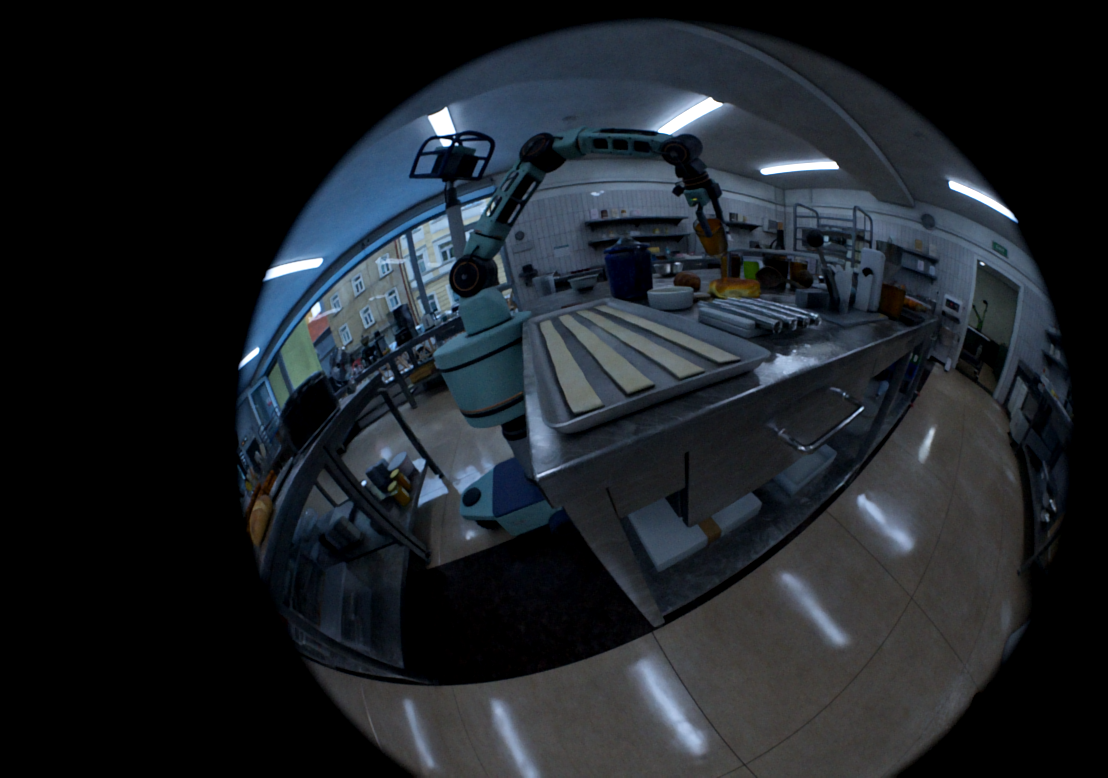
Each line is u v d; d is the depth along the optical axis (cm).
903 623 46.2
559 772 23.3
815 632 58.4
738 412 20.7
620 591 81.6
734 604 73.4
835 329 33.9
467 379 54.5
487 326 56.5
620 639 67.4
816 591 70.1
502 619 70.6
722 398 19.4
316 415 35.7
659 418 18.1
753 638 62.6
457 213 42.2
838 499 98.8
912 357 117.7
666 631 68.9
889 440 121.5
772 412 24.9
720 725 40.0
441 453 156.6
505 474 100.2
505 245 256.0
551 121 92.1
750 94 51.9
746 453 26.7
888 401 68.8
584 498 18.6
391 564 63.6
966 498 71.4
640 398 17.1
